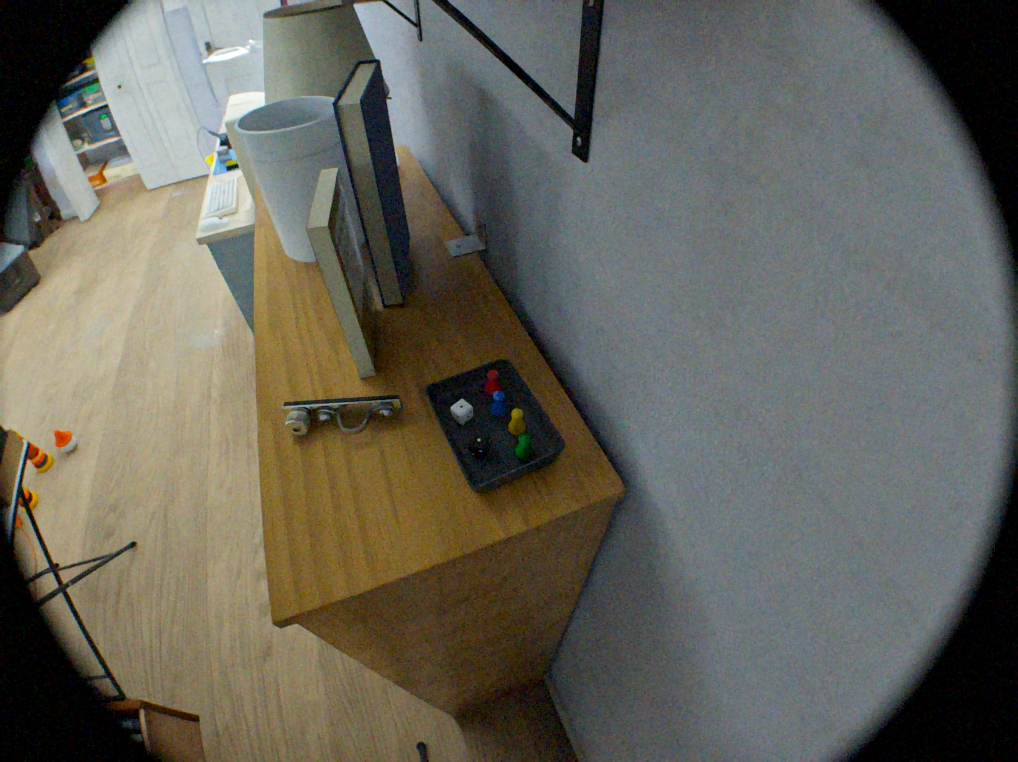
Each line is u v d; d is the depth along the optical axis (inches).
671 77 8.62
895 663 6.92
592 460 15.55
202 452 73.08
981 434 5.03
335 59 22.34
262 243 25.34
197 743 33.64
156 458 72.16
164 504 66.47
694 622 14.15
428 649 21.00
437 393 17.23
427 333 19.98
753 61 6.78
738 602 11.53
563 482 15.01
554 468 15.36
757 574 10.50
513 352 19.11
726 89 7.49
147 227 126.20
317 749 45.92
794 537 9.02
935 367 5.53
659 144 9.63
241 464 71.58
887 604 7.03
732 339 9.33
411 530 13.96
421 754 45.06
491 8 15.10
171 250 116.43
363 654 17.92
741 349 9.16
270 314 21.05
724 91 7.55
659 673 18.14
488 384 17.14
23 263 102.68
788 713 10.34
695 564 13.20
